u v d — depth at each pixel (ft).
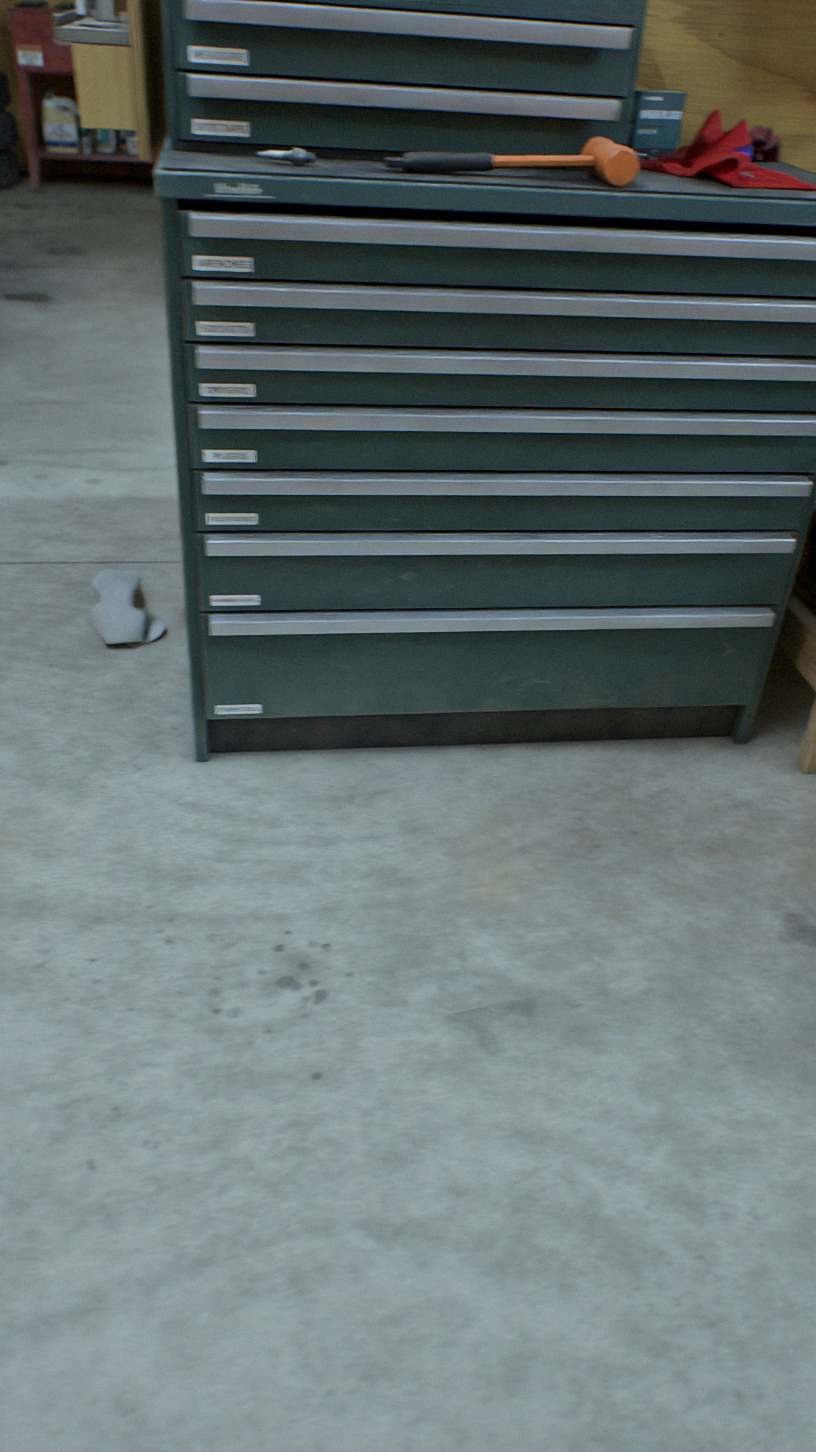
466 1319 3.795
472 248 4.919
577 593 6.022
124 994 4.894
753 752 6.802
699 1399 3.625
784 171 5.807
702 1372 3.698
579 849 5.924
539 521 5.739
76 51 5.274
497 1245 4.026
